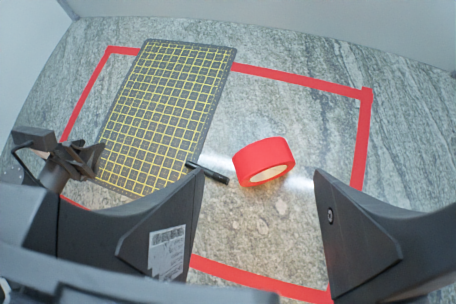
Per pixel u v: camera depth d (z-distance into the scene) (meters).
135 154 0.601
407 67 0.604
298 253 0.486
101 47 0.760
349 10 0.554
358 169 0.529
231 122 0.604
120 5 0.751
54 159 0.400
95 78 0.712
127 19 0.792
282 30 0.687
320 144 0.560
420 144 0.529
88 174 0.456
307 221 0.506
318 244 0.487
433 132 0.534
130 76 0.690
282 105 0.604
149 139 0.610
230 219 0.526
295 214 0.514
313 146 0.560
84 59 0.753
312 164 0.547
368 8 0.526
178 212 0.107
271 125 0.589
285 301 0.455
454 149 0.511
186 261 0.118
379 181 0.514
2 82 0.629
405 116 0.558
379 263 0.064
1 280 0.363
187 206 0.119
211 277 0.488
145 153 0.598
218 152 0.581
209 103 0.625
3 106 0.652
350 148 0.548
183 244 0.113
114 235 0.060
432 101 0.562
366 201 0.086
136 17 0.789
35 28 0.696
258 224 0.516
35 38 0.709
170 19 0.759
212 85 0.643
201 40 0.707
